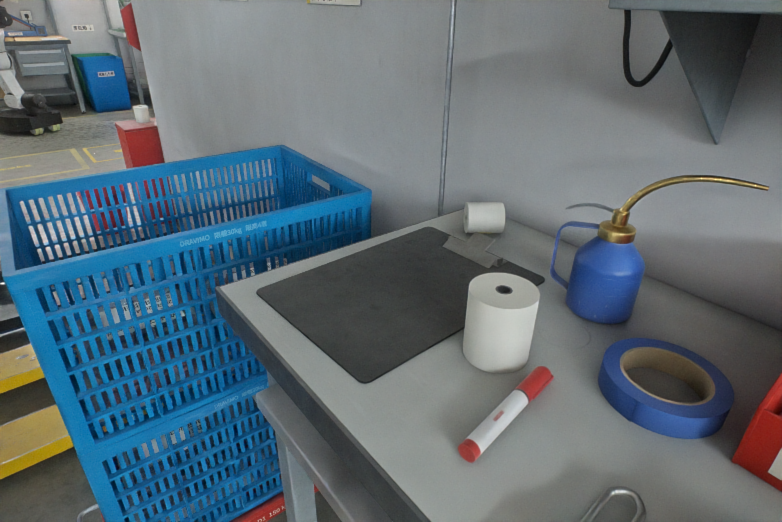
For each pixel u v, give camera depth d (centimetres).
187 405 92.4
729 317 59.7
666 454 41.5
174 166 112.5
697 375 47.8
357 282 64.9
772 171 54.2
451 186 95.2
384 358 51.4
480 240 72.8
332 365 50.7
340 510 47.4
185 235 79.0
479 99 83.7
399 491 37.9
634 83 58.2
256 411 103.3
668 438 43.0
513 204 84.4
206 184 220.0
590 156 70.6
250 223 85.0
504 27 75.8
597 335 56.0
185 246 79.7
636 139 64.8
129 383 84.5
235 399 98.1
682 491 38.4
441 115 91.9
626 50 59.2
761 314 59.1
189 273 83.2
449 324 56.9
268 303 60.3
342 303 60.4
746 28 49.9
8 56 452.0
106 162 388.8
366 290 63.2
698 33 43.9
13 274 67.1
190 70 193.7
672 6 34.5
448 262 70.3
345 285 64.2
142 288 78.9
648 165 64.6
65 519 125.8
